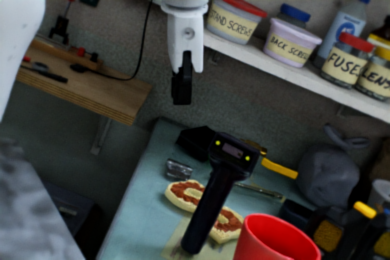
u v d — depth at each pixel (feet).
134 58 4.128
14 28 2.021
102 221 4.570
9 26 2.004
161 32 4.056
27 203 2.520
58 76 3.401
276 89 4.139
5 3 1.947
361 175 4.313
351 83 3.429
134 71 4.159
